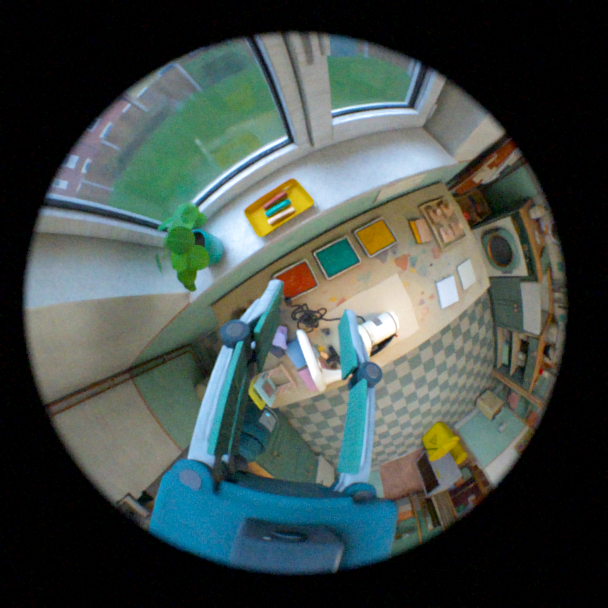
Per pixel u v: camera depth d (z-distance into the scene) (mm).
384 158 302
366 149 308
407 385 1388
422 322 545
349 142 314
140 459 415
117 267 222
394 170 302
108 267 196
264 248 408
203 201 367
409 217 511
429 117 151
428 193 468
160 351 1021
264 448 694
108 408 452
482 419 848
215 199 362
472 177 308
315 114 189
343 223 575
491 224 637
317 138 270
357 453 58
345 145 319
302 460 1313
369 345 488
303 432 1694
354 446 65
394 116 190
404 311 559
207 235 338
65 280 80
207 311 809
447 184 513
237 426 80
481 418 879
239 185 360
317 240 601
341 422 1579
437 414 1309
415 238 512
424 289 532
